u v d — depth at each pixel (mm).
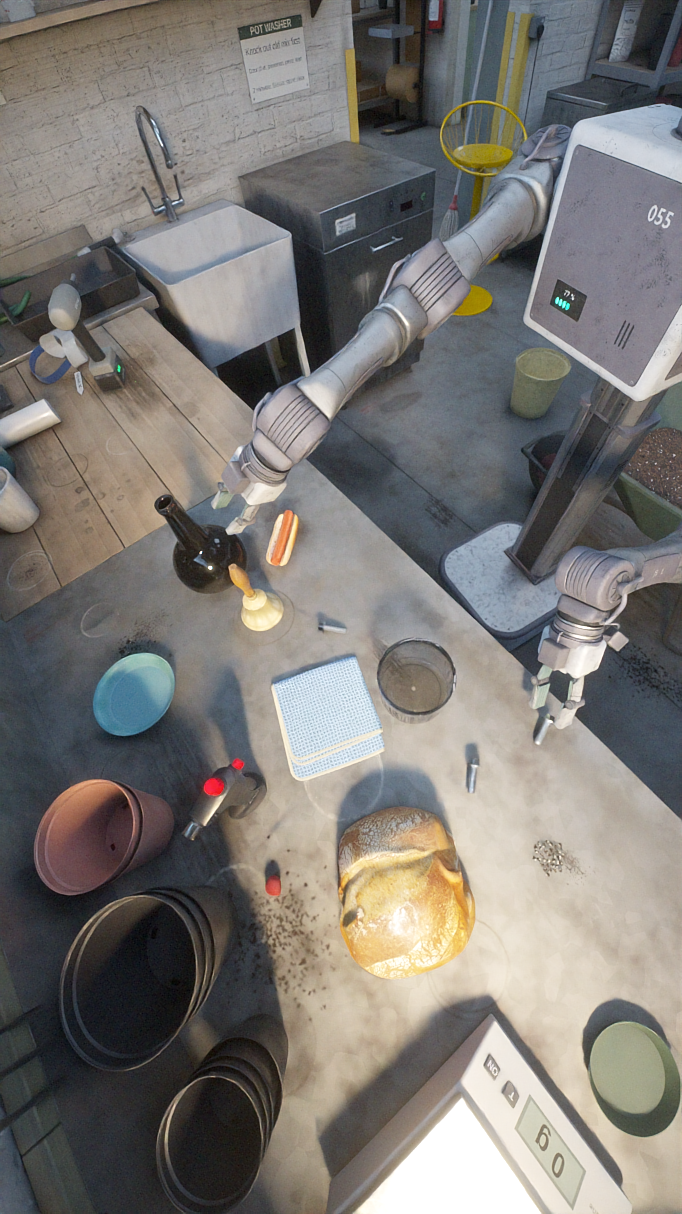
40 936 426
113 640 752
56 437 1024
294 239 1658
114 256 1346
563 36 2072
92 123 1335
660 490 1368
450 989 504
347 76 1671
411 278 526
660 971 497
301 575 791
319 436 477
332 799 612
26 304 1325
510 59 2075
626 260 526
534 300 680
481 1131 393
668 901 529
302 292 1852
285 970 522
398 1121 435
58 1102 332
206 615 764
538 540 1314
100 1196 308
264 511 869
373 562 795
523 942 521
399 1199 374
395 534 1897
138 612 776
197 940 393
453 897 481
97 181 1452
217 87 1461
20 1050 337
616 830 571
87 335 976
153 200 1594
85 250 1465
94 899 529
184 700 693
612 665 1564
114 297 1285
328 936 536
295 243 1669
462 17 3804
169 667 695
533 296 679
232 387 2413
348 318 1848
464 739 639
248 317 1639
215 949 417
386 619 739
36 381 1144
